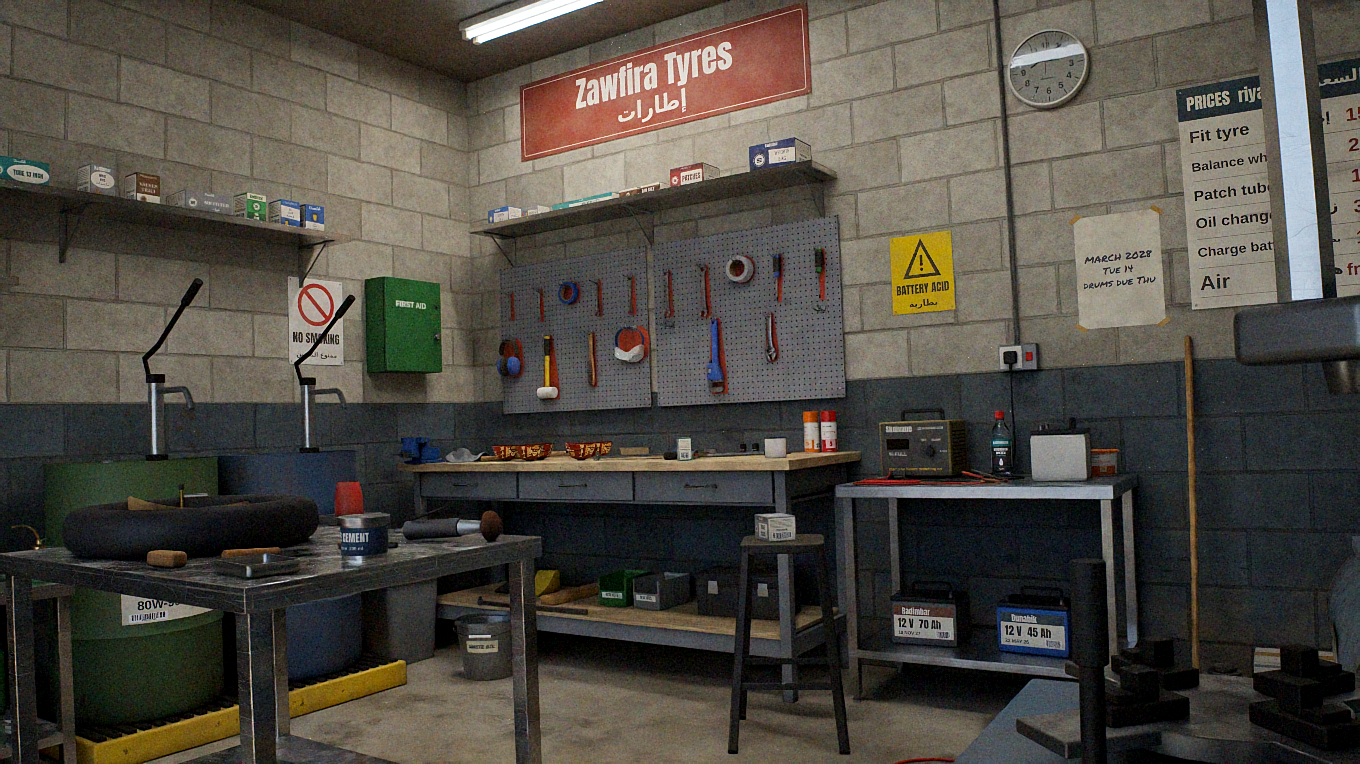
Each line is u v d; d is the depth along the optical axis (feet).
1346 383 2.165
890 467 12.050
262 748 4.585
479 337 17.286
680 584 13.882
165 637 10.352
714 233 14.597
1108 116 11.516
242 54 13.723
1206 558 10.858
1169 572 11.074
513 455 14.439
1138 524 11.274
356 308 15.251
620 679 12.903
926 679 12.279
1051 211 11.883
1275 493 10.480
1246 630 10.609
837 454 12.569
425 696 12.340
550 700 12.003
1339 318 2.151
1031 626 10.727
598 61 15.885
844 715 9.737
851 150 13.382
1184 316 11.031
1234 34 10.746
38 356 11.209
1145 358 11.262
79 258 11.672
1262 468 10.557
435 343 15.967
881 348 13.103
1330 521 10.175
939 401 12.646
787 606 11.560
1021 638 10.794
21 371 11.038
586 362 15.823
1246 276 10.658
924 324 12.774
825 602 9.867
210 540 5.741
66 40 11.619
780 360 13.863
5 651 10.698
